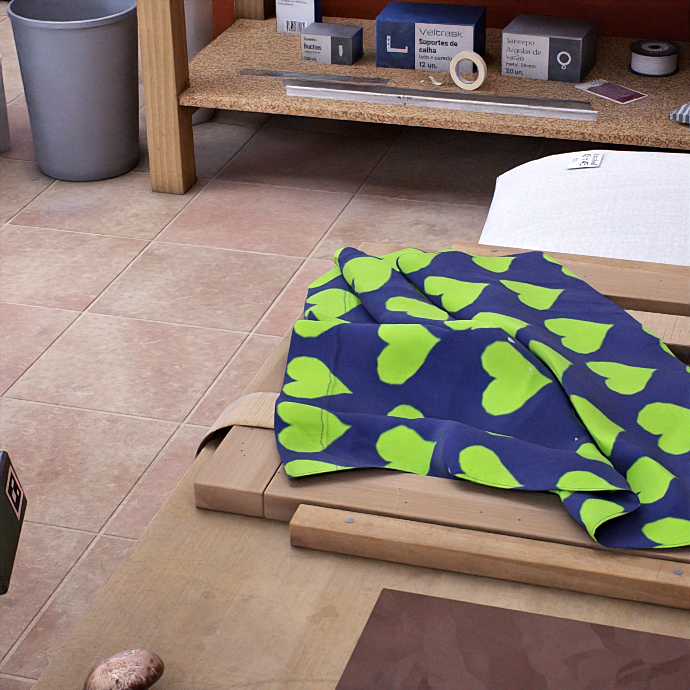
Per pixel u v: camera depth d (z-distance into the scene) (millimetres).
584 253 1654
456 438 1191
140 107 3788
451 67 3243
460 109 3148
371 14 3696
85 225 3215
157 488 2394
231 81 3318
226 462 1205
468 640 1054
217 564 1133
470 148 3525
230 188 3362
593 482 1140
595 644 1048
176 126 3268
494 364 1268
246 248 3107
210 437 1303
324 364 1317
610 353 1335
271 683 1022
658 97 3185
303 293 2937
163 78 3229
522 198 1811
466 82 3243
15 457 2476
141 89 3895
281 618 1079
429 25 3307
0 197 3345
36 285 2987
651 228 1664
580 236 1673
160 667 993
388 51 3354
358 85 3231
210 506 1189
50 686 1025
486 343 1271
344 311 1403
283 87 3275
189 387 2650
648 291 1433
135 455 2474
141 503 2361
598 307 1400
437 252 1475
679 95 3192
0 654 2071
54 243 3145
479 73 3217
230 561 1135
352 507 1152
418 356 1291
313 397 1275
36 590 2185
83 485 2405
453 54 3322
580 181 1797
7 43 4217
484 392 1266
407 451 1225
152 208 3281
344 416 1240
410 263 1437
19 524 762
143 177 3422
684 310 1416
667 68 3287
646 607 1081
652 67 3283
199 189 3361
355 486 1174
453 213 3229
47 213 3270
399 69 3361
